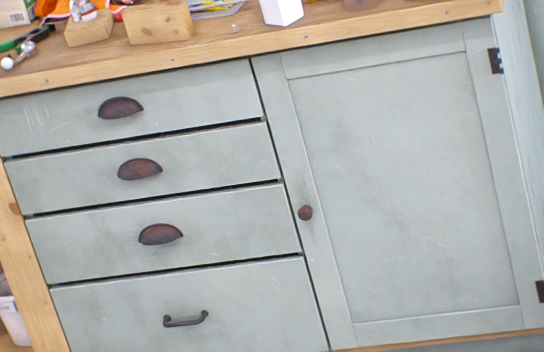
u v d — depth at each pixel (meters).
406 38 2.936
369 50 2.963
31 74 3.081
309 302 3.261
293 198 3.150
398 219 3.131
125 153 3.180
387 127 3.038
